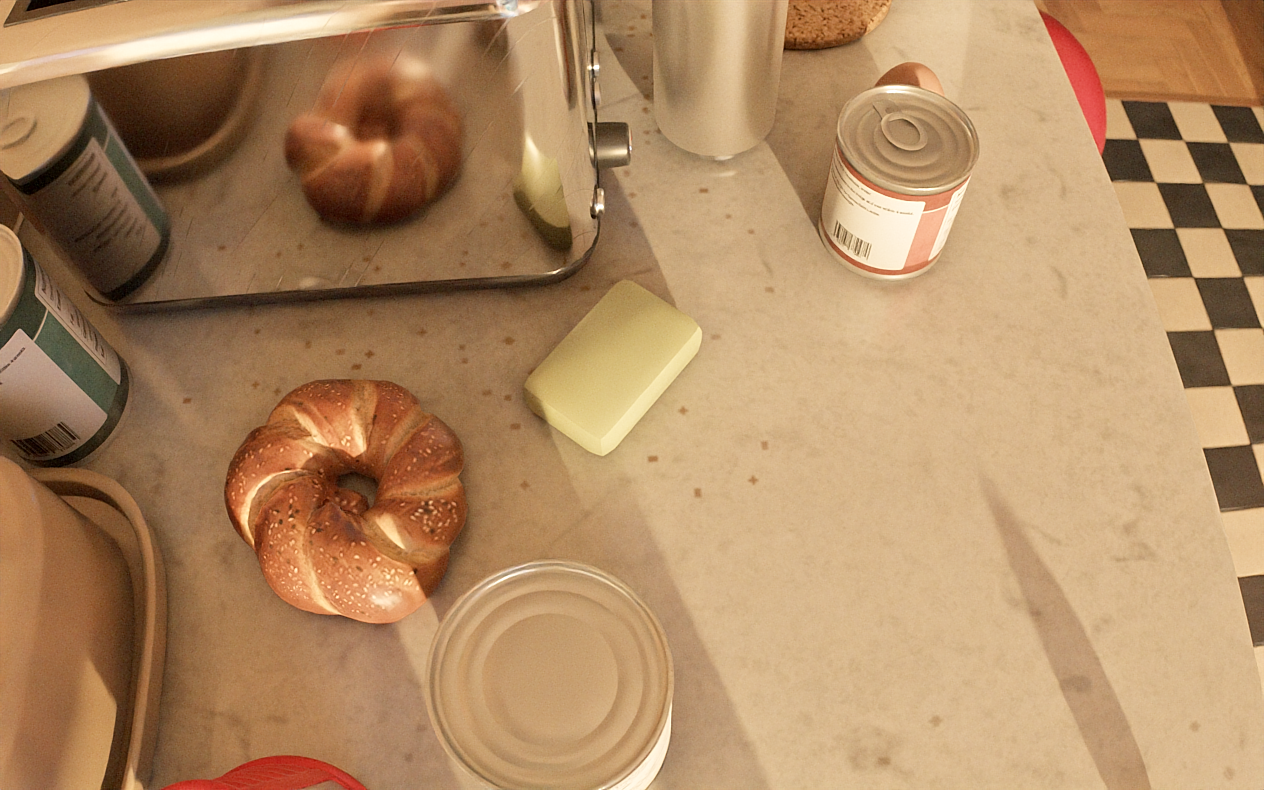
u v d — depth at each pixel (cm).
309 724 37.9
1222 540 40.1
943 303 46.5
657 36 45.6
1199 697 36.8
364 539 38.1
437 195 39.9
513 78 34.4
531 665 28.4
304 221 40.9
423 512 39.1
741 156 51.3
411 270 44.6
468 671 28.4
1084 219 48.9
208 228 40.8
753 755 36.9
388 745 37.4
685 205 49.8
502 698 28.0
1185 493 41.3
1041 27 56.2
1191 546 40.1
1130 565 39.8
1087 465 42.2
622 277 47.8
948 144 42.5
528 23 32.4
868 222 43.9
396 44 32.5
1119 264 47.4
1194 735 36.1
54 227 39.7
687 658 38.9
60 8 31.4
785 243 48.5
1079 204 49.3
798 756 36.8
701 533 41.4
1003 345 45.3
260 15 31.1
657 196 50.2
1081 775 35.7
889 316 46.3
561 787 26.7
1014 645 38.5
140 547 39.6
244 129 35.6
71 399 40.6
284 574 37.9
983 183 50.1
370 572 37.6
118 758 36.2
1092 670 37.8
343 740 37.6
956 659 38.3
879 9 55.5
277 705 38.3
